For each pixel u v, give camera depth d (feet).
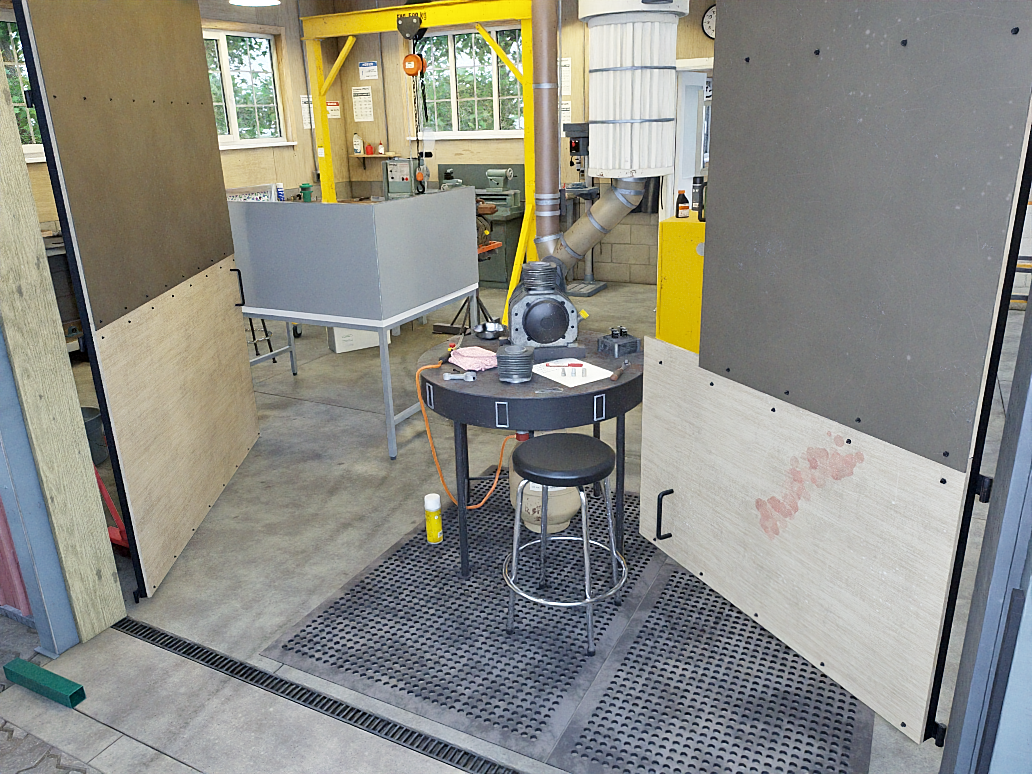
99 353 8.369
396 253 12.453
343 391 16.658
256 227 12.955
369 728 7.456
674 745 7.088
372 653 8.397
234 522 11.325
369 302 12.350
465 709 7.559
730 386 6.193
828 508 5.481
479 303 20.439
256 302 13.475
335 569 10.051
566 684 7.881
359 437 14.212
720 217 5.942
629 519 10.978
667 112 9.403
